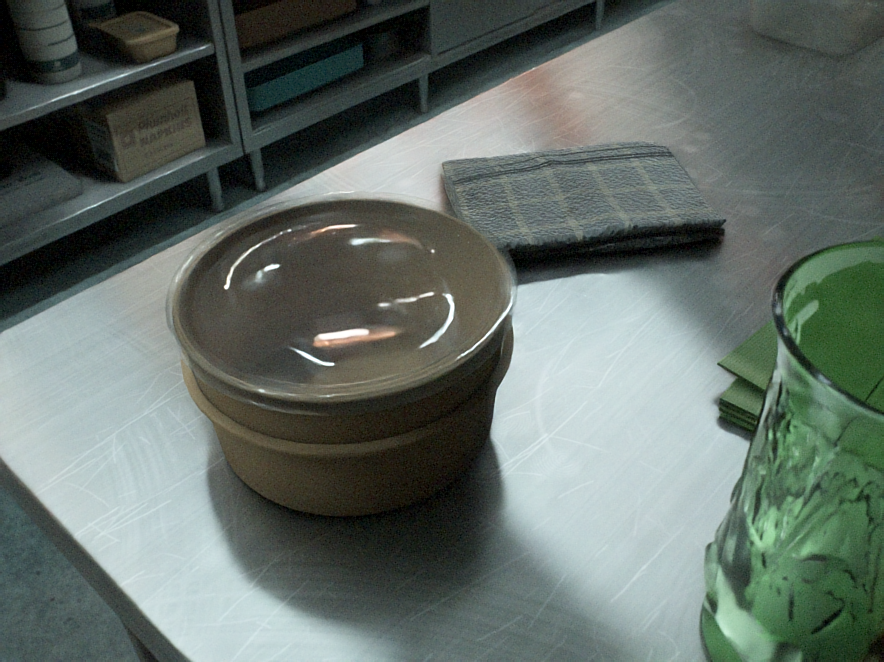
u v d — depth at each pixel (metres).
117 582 0.330
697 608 0.319
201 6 1.919
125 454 0.383
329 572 0.333
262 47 2.128
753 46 0.760
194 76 2.085
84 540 0.345
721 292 0.473
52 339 0.446
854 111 0.654
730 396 0.396
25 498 0.379
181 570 0.334
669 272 0.489
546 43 3.141
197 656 0.305
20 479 0.372
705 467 0.374
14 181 1.933
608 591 0.326
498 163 0.565
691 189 0.530
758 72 0.714
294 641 0.310
